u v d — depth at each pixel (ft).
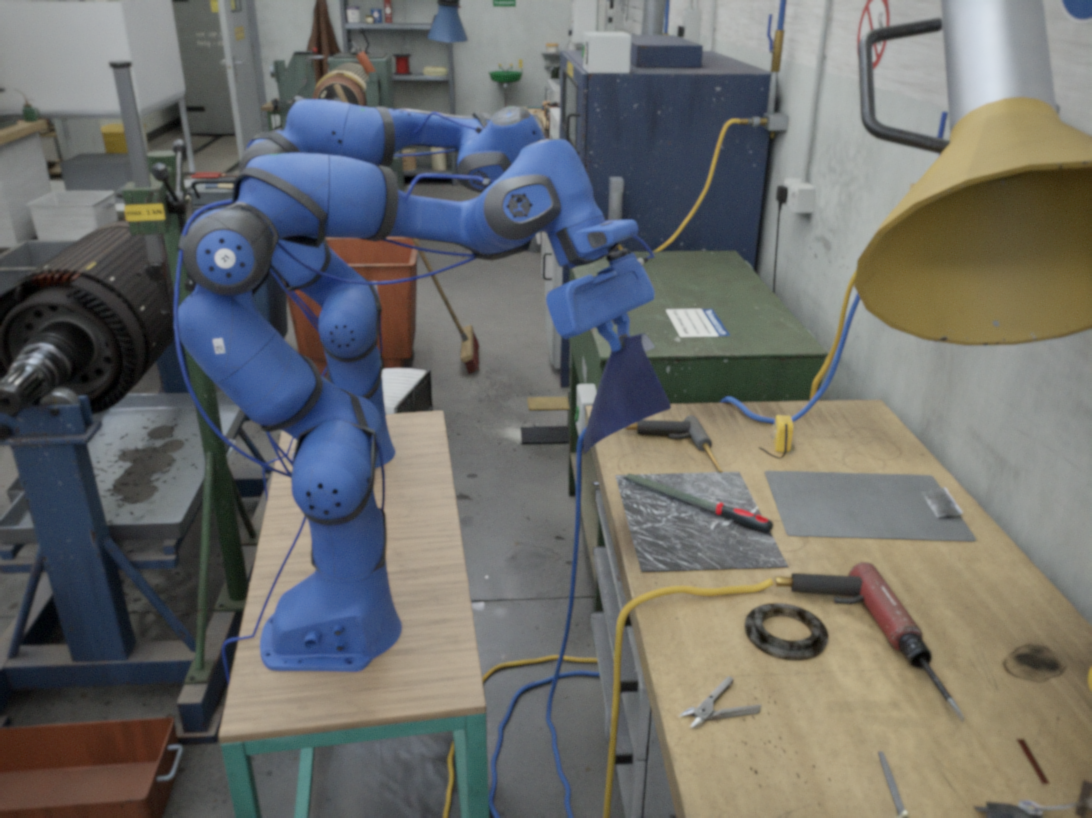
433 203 4.403
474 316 16.442
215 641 7.857
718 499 5.570
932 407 6.394
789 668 4.242
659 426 6.285
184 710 7.230
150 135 32.335
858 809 3.532
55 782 6.993
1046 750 3.809
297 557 5.420
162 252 5.948
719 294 8.490
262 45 25.269
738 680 4.167
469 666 4.590
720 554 5.047
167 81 21.027
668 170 9.671
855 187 7.636
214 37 31.882
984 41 2.717
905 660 4.299
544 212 4.139
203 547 7.517
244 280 3.705
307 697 4.385
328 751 7.311
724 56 11.092
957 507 5.437
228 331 3.898
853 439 6.322
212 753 7.281
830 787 3.626
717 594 4.694
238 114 23.758
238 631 8.309
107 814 6.363
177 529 7.486
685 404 6.804
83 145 24.776
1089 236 2.679
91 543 7.094
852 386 7.786
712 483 5.743
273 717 4.266
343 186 3.874
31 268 12.779
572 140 10.450
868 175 7.374
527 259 19.683
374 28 24.277
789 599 4.707
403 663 4.605
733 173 9.732
